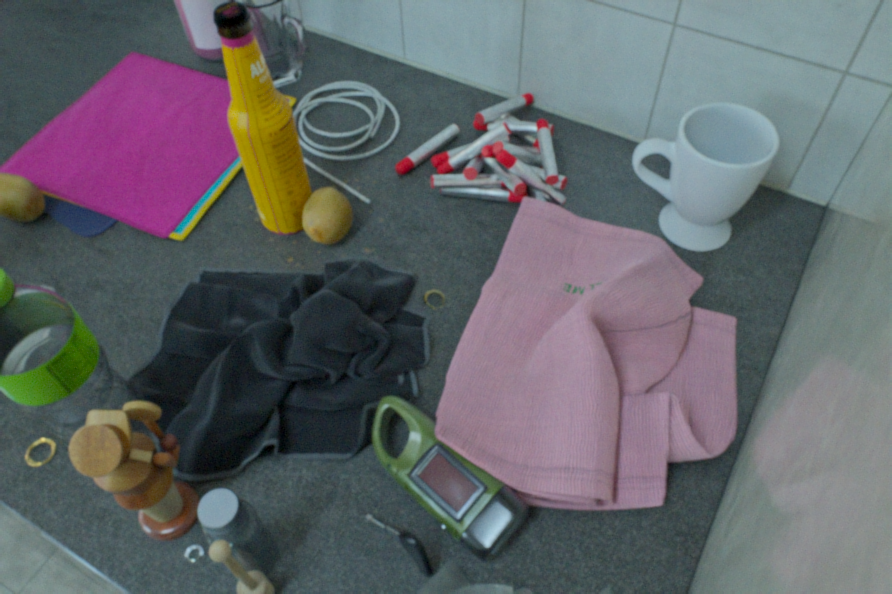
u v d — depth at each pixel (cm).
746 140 65.0
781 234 69.7
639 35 69.1
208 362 62.6
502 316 63.5
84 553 53.4
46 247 71.0
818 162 69.2
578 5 70.0
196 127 79.6
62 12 94.8
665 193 66.9
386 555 52.8
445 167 74.2
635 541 53.0
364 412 56.2
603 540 53.1
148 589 51.8
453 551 52.9
